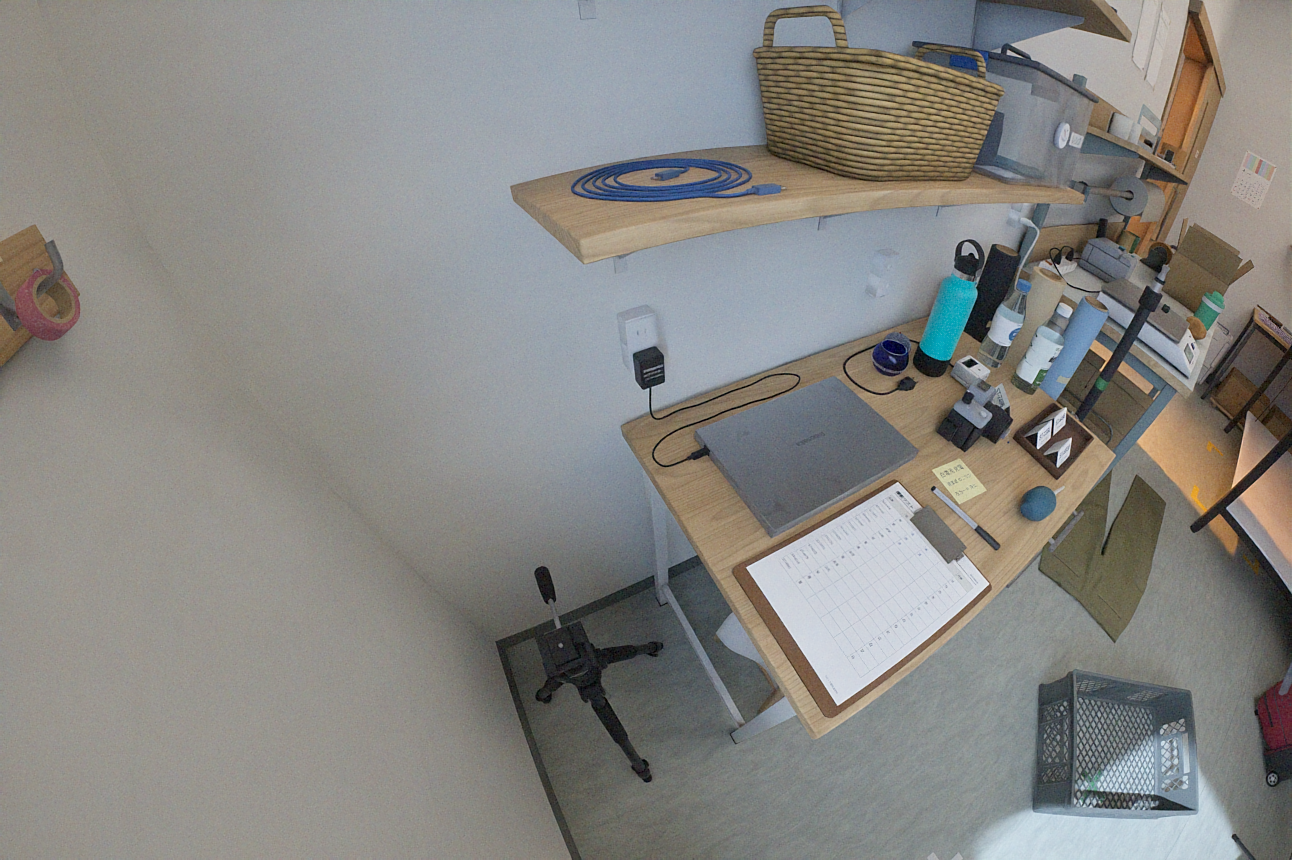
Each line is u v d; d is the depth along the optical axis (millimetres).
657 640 1205
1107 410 956
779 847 794
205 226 284
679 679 1123
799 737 972
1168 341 548
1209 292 645
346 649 450
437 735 565
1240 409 1150
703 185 318
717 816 870
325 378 471
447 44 278
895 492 585
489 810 578
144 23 119
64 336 156
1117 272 777
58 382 150
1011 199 379
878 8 347
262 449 425
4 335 97
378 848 300
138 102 166
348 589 520
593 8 294
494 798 623
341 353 460
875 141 298
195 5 138
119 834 92
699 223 282
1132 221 1391
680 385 751
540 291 524
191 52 166
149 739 149
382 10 229
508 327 542
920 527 539
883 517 561
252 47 196
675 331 661
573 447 752
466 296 486
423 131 333
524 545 896
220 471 334
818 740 958
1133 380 1672
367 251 395
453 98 321
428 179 371
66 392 157
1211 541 946
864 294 772
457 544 804
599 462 808
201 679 218
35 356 129
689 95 400
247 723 243
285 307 388
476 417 621
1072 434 603
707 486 637
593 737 1039
